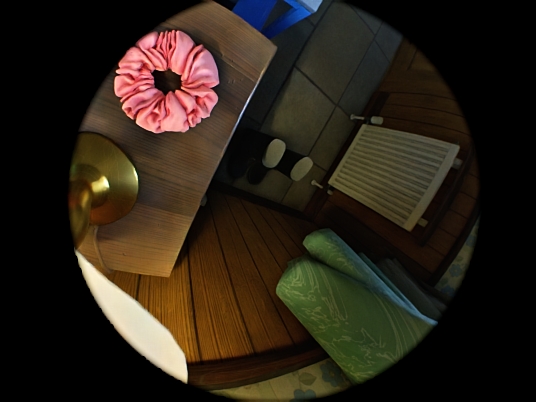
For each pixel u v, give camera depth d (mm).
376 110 1187
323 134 1218
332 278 365
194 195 268
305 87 1021
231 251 531
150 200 243
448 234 702
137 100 165
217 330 293
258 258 570
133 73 149
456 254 641
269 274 524
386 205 895
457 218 688
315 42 924
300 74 975
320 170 1346
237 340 294
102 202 195
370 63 1125
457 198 707
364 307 309
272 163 778
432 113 887
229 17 187
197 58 168
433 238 748
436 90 882
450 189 655
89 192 164
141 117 170
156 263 288
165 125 185
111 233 236
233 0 463
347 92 1152
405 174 855
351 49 1026
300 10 329
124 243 250
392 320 280
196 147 241
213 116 233
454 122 777
